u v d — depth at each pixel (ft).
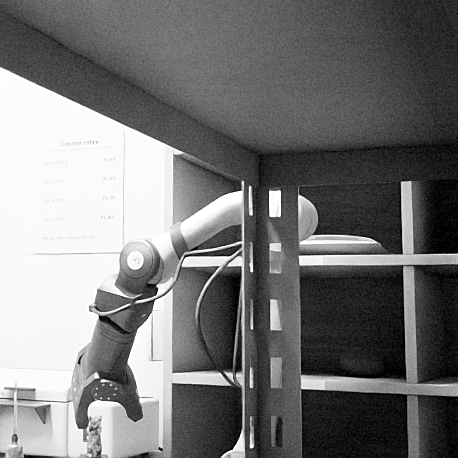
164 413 5.434
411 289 4.953
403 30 1.733
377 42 1.807
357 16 1.662
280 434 6.272
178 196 5.663
